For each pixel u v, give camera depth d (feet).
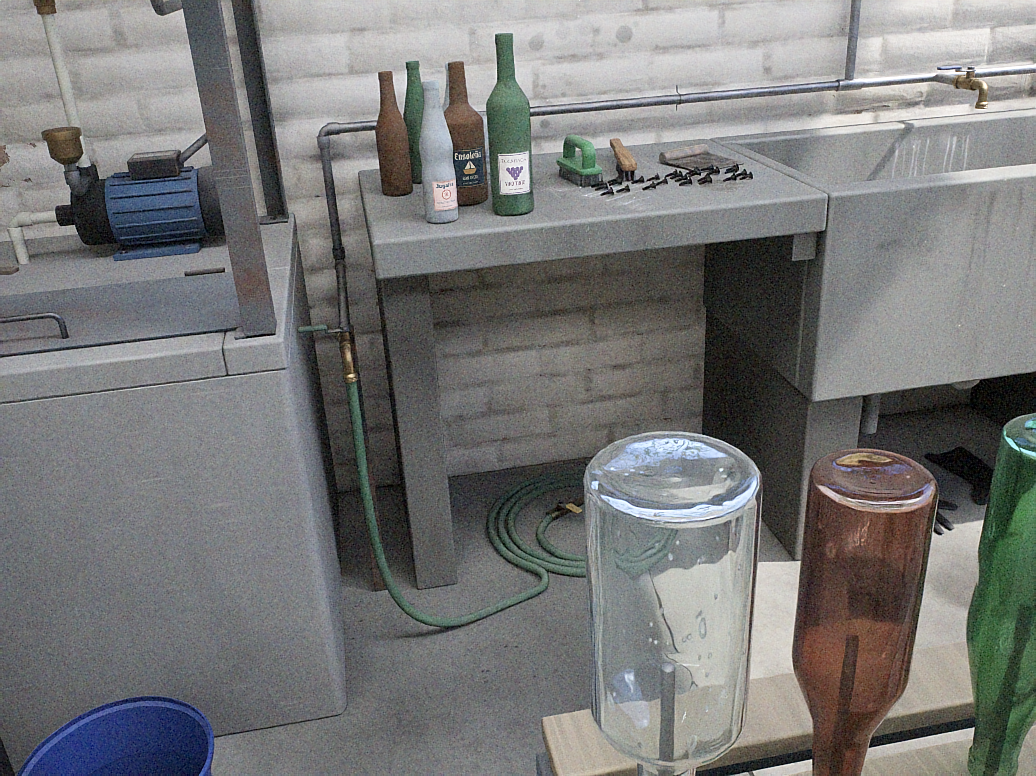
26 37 6.148
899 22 7.190
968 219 5.757
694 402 8.251
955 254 5.841
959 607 6.211
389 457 7.930
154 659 5.215
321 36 6.489
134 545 4.903
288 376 4.714
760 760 2.171
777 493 6.903
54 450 4.610
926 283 5.889
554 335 7.728
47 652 5.070
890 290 5.861
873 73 7.336
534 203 5.688
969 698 2.085
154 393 4.585
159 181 5.906
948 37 7.307
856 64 7.263
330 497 6.754
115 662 5.176
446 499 6.420
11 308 5.185
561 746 2.023
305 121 6.699
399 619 6.412
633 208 5.456
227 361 4.589
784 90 7.081
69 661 5.119
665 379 8.098
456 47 6.667
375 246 5.142
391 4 6.490
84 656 5.123
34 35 6.151
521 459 8.156
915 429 8.430
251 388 4.668
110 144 6.503
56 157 5.474
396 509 7.687
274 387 4.688
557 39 6.769
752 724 2.050
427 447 6.228
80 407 4.545
